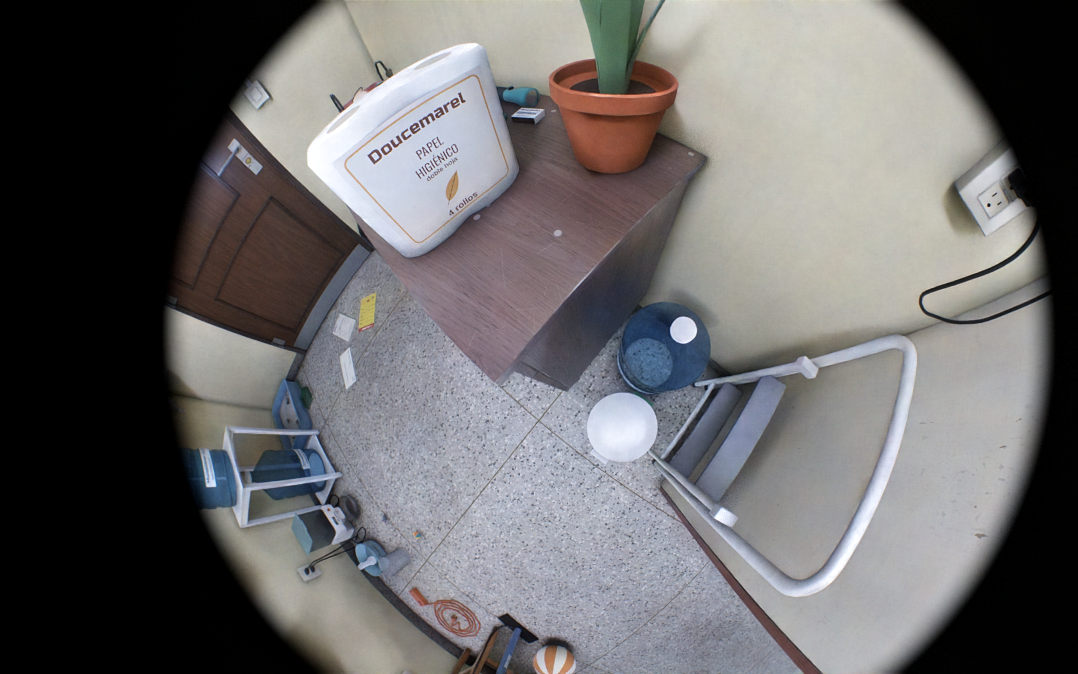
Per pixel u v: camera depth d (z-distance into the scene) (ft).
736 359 2.818
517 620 2.363
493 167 0.852
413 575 2.416
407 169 0.574
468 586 2.488
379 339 3.446
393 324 3.522
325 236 2.718
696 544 2.831
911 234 0.602
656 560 2.766
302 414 2.780
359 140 0.377
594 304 1.427
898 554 0.346
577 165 1.065
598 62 0.610
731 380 2.391
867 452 0.829
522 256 0.925
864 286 1.009
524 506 2.937
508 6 0.667
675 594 2.592
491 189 0.930
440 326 0.846
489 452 3.109
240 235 1.103
